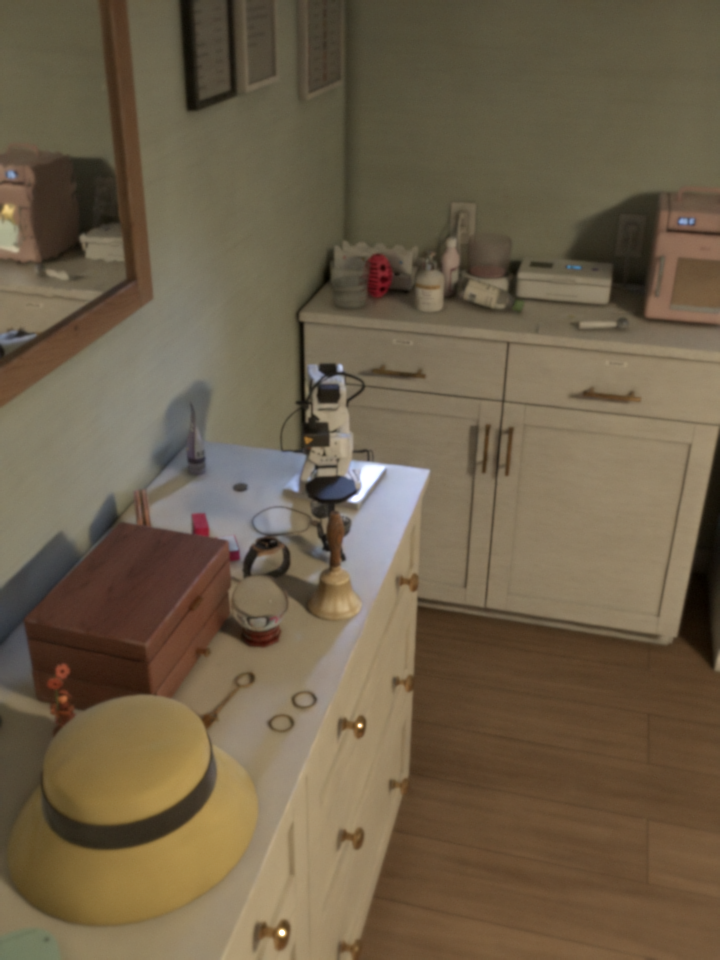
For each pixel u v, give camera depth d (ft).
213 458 6.243
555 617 9.142
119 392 5.431
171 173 5.705
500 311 8.372
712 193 8.595
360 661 5.101
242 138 6.688
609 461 8.327
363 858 5.990
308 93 7.744
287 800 3.777
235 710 4.213
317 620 4.775
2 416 4.380
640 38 8.188
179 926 3.292
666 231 7.894
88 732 3.486
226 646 4.592
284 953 4.182
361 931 6.114
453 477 8.765
